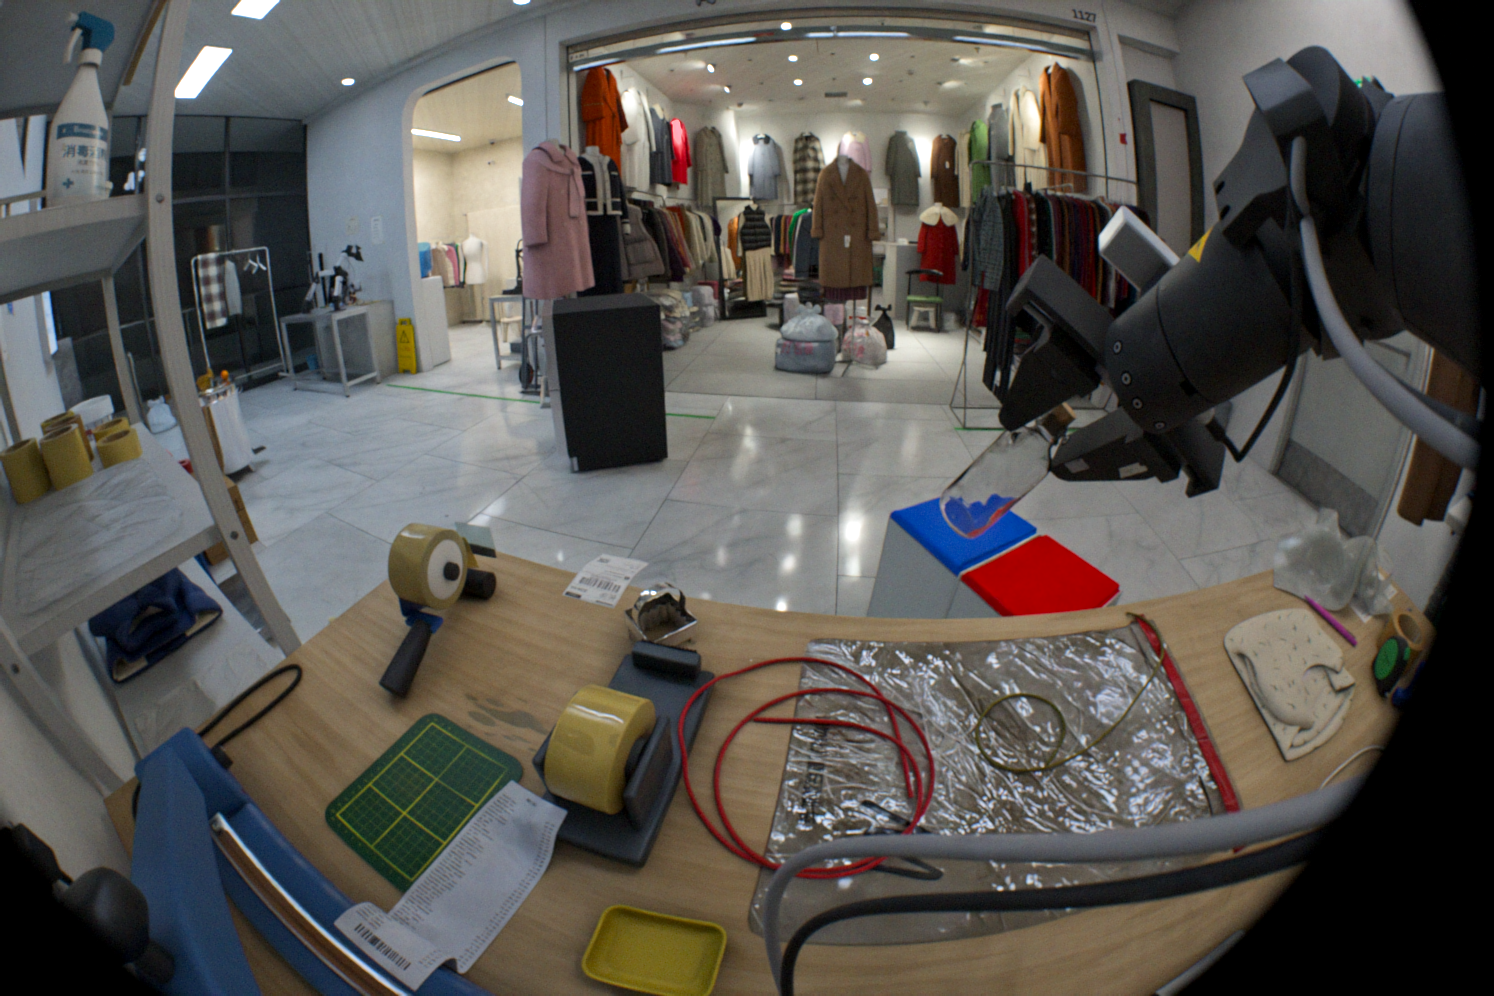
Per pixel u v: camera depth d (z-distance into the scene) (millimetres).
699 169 6646
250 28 2057
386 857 178
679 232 5033
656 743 262
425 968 79
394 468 2450
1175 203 1957
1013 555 841
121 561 237
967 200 5944
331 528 1793
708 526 1910
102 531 256
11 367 391
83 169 204
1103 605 607
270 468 2322
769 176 7328
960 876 148
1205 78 1403
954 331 5314
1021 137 3703
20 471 229
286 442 2740
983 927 93
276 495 2015
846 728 331
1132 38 1771
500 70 3840
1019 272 2259
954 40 2457
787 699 379
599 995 94
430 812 236
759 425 2943
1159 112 1828
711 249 5997
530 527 1930
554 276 2955
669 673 401
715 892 187
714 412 3210
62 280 427
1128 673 259
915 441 2512
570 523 1965
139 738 231
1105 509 1493
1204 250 84
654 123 5276
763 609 516
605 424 2385
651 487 2261
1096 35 1924
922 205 6795
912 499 1935
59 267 342
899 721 324
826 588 1461
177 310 319
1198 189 1792
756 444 2674
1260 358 64
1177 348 98
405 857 184
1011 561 823
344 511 1952
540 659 445
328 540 1698
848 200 3523
